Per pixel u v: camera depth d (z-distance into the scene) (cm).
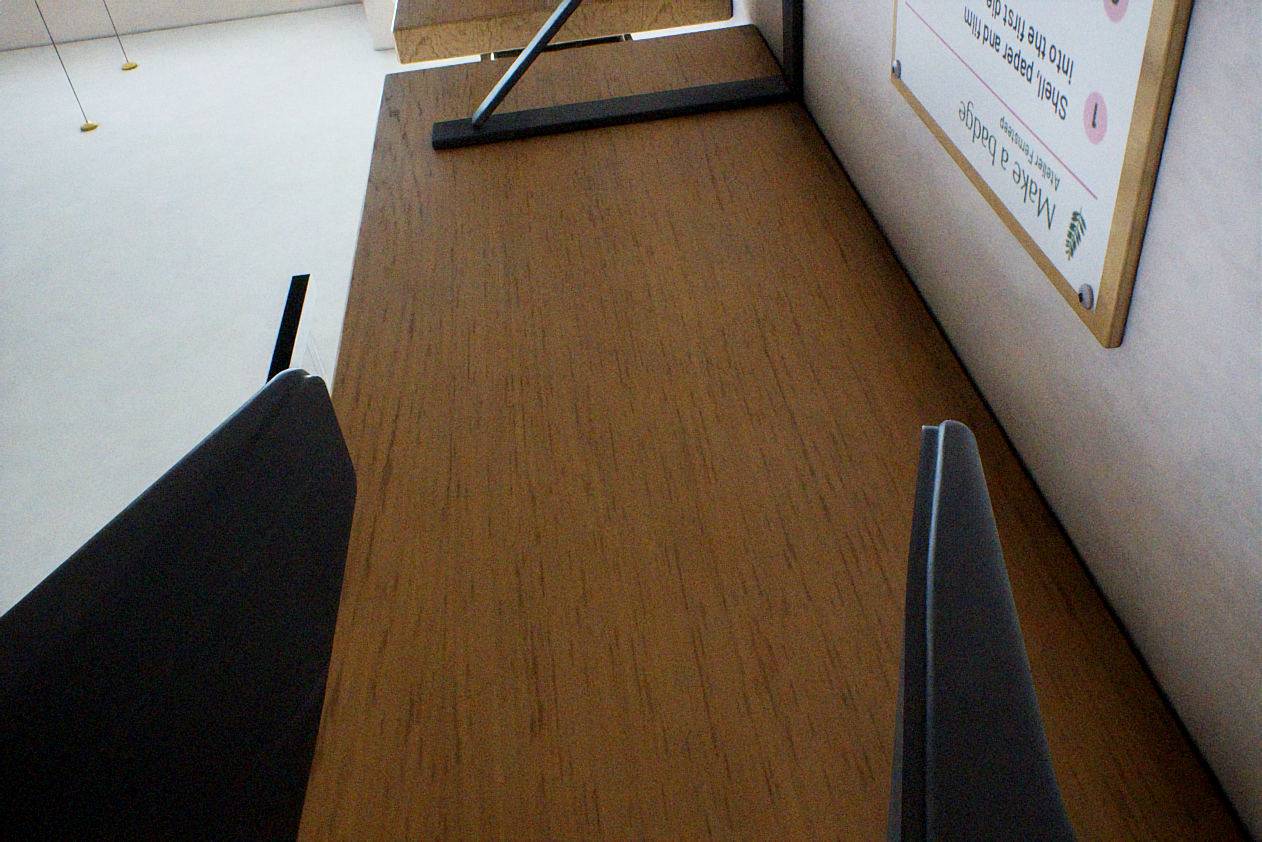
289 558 8.1
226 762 7.6
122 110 665.5
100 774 6.5
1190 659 23.4
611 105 52.1
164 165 595.1
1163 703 24.6
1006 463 31.0
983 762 5.1
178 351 447.7
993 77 28.1
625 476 32.2
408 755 25.4
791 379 35.0
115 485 383.8
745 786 23.9
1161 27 20.2
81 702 6.3
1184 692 23.9
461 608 28.7
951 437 6.9
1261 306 19.1
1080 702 24.7
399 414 35.6
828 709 25.2
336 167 571.4
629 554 29.7
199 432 403.2
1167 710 24.4
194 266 502.7
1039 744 5.2
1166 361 22.6
